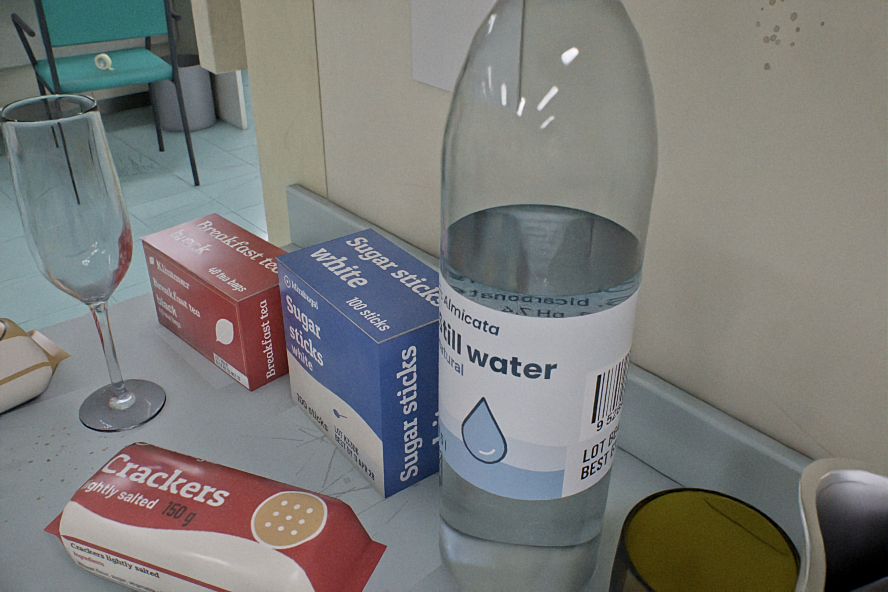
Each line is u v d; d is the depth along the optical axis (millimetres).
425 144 601
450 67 547
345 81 651
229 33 829
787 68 376
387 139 635
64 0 2681
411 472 493
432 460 501
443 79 556
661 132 441
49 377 558
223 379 593
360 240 534
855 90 357
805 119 378
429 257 634
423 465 497
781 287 417
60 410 560
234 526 392
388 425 462
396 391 454
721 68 401
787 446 448
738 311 442
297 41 682
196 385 586
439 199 610
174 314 628
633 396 503
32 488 494
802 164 386
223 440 534
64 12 2700
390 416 460
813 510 195
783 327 424
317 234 740
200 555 384
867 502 209
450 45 539
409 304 463
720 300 449
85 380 591
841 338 402
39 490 493
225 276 568
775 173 398
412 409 469
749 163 407
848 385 407
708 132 419
